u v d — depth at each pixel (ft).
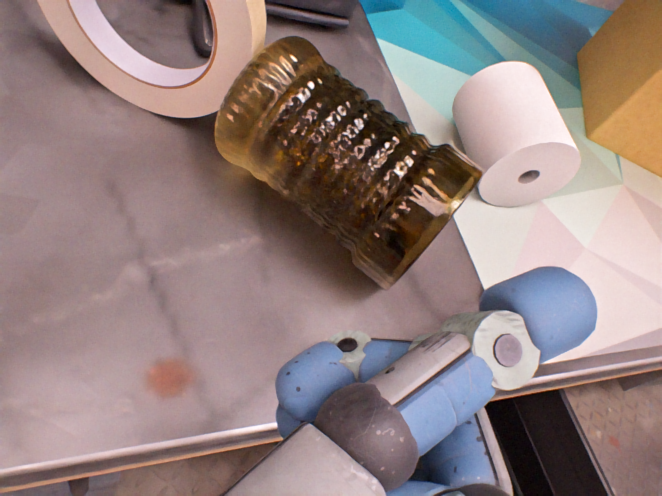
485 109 1.078
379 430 0.264
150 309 0.735
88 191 0.803
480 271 1.017
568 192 1.287
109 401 0.650
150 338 0.712
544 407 2.069
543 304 0.304
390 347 0.389
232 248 0.840
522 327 0.302
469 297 0.972
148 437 0.643
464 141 1.143
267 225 0.892
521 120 1.020
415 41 1.424
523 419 2.160
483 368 0.289
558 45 1.767
